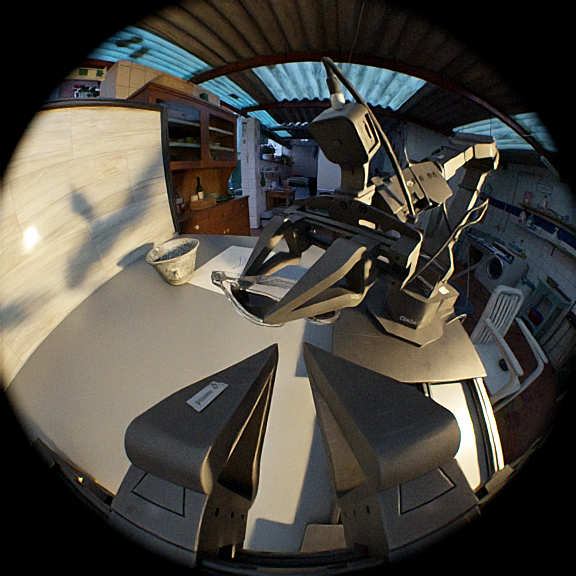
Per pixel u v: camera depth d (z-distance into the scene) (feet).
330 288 0.431
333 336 1.067
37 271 0.648
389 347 0.970
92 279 1.431
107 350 0.883
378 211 0.382
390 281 0.398
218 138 5.470
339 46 2.100
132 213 1.903
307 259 2.114
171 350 1.005
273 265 0.561
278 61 2.804
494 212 6.364
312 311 0.402
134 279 1.706
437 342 0.953
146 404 0.665
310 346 0.269
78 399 0.494
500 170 4.706
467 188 0.694
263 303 0.498
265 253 0.521
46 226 0.683
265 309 0.471
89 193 1.134
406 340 0.983
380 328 1.107
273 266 0.562
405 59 1.736
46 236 0.709
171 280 1.534
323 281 0.343
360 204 0.415
